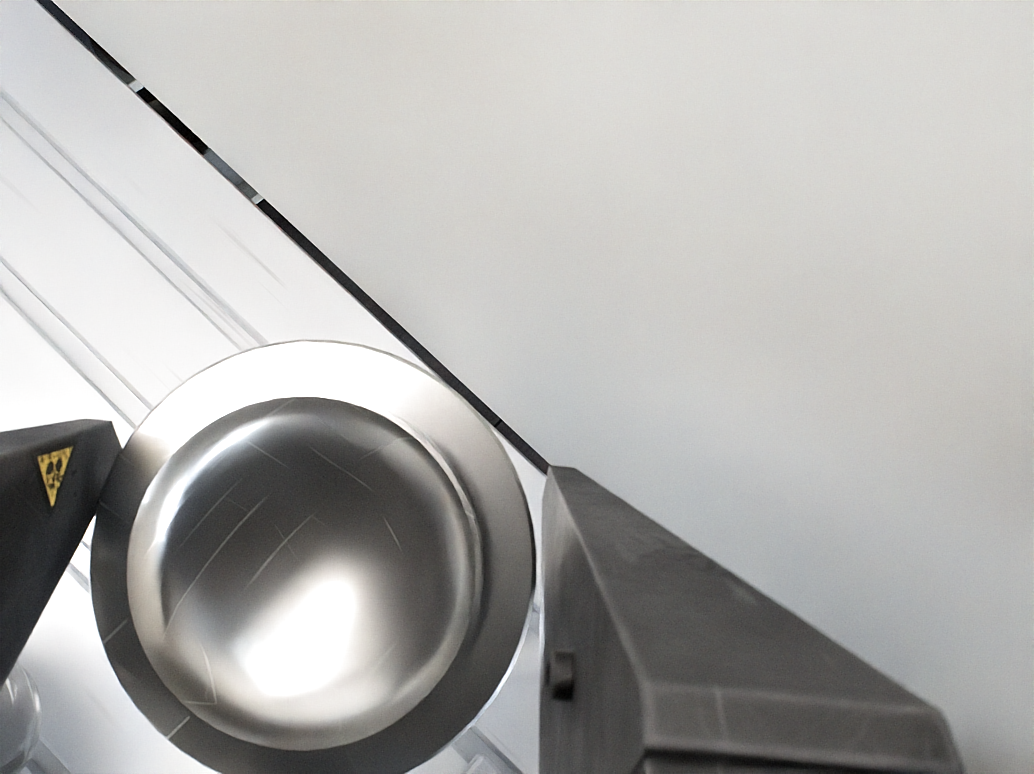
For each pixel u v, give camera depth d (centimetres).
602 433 27.0
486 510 14.3
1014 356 13.3
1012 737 22.1
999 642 19.4
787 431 19.4
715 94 13.9
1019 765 22.9
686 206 16.4
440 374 116.9
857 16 11.2
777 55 12.5
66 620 27.7
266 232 34.1
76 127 34.1
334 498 15.4
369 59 20.9
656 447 24.9
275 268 33.6
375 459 15.1
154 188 33.8
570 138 17.4
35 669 27.0
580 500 12.4
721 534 26.0
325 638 15.2
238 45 25.8
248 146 31.5
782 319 16.7
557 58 16.0
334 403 14.7
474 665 14.2
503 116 18.6
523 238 21.7
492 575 14.3
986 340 13.5
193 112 33.2
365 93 22.2
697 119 14.6
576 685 9.4
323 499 15.4
